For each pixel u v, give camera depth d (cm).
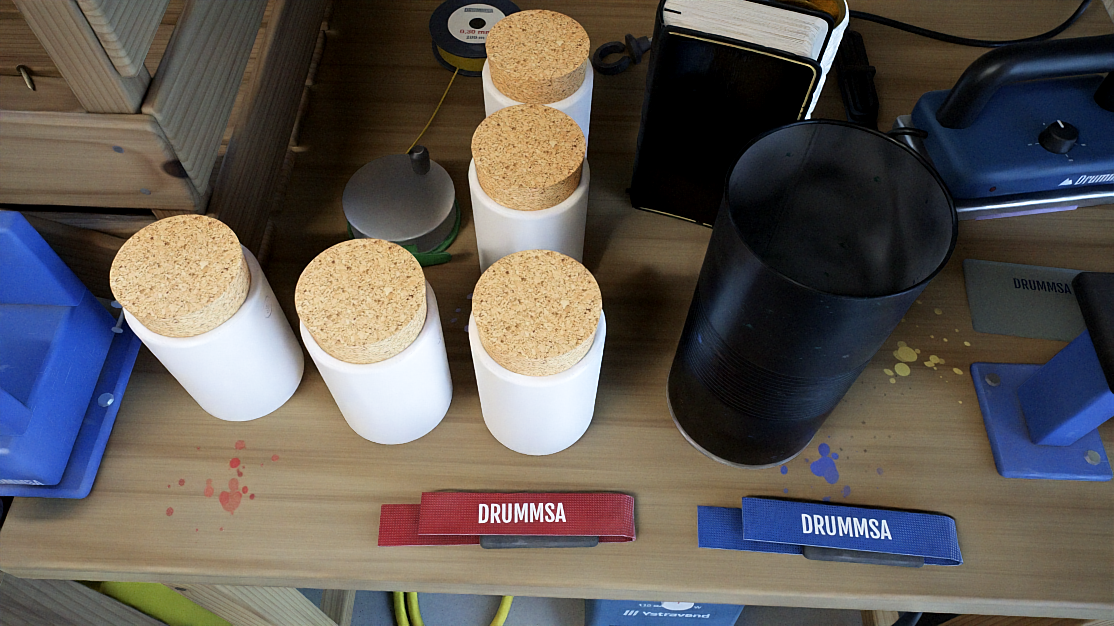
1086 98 60.4
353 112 65.6
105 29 36.7
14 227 42.6
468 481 49.4
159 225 44.0
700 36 46.0
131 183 44.4
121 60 38.2
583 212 50.2
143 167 43.2
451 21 68.2
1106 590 46.4
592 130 64.8
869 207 41.0
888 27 71.6
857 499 49.1
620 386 52.9
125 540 47.3
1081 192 59.8
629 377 53.2
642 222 60.0
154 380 52.8
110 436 50.7
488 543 46.7
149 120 40.7
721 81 48.2
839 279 46.0
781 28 46.6
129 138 41.3
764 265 33.8
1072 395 46.5
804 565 47.0
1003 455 50.0
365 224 55.8
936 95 60.5
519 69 50.5
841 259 44.9
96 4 35.7
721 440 47.7
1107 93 59.1
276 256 58.0
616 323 55.4
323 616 93.9
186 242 43.3
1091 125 59.0
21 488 48.1
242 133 52.5
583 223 51.5
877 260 42.4
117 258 42.8
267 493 48.9
